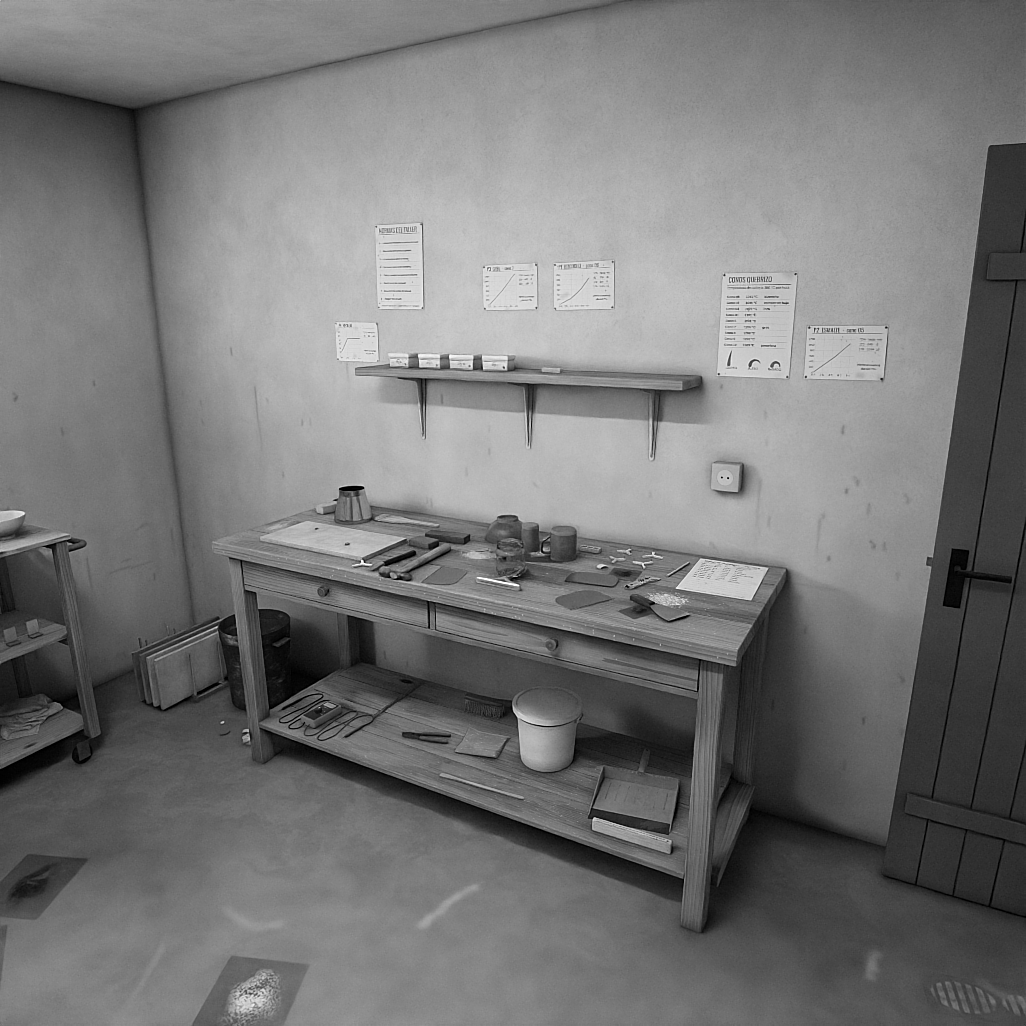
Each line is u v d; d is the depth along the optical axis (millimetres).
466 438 2771
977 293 1771
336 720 2794
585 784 2408
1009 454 1817
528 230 2460
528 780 2431
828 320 2086
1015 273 1713
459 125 2490
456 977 1910
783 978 1891
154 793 2652
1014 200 1691
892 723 2258
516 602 2051
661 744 2672
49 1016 1781
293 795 2646
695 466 2374
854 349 2070
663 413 2384
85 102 3030
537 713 2438
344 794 2653
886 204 1950
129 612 3525
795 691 2385
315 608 3383
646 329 2347
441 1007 1824
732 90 2064
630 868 2288
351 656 3211
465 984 1889
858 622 2239
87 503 3276
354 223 2789
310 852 2364
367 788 2686
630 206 2280
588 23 2208
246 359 3229
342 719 2801
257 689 2756
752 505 2314
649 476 2457
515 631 2106
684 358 2310
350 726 2759
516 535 2554
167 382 3521
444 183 2568
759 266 2141
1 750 2641
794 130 2013
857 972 1902
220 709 3222
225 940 2021
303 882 2237
